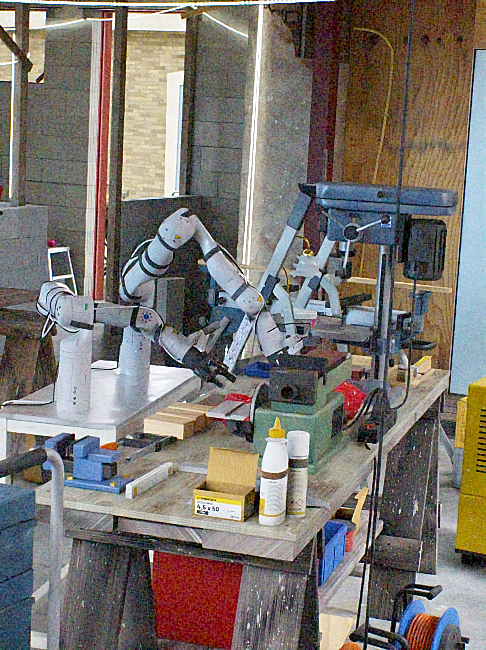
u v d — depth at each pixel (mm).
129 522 3089
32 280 9190
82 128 11577
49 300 4088
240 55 10797
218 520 3005
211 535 3001
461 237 8440
